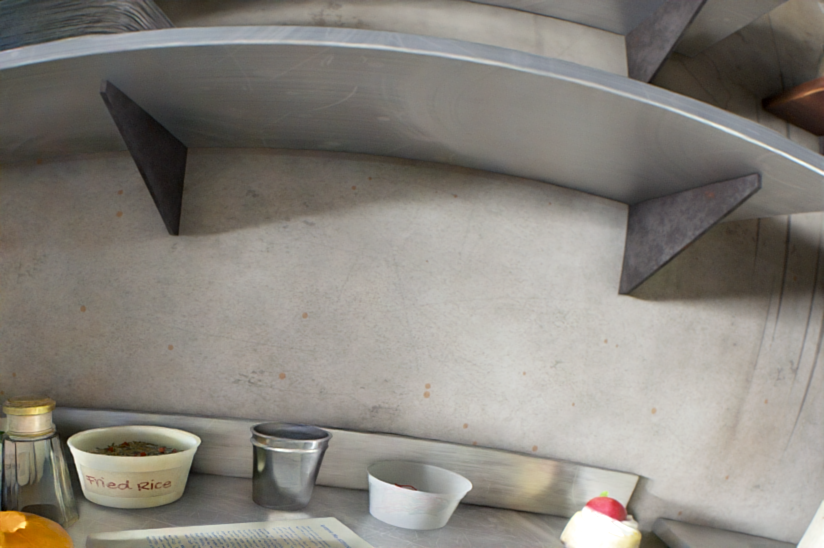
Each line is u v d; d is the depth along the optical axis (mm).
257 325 518
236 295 501
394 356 515
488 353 494
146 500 515
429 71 173
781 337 387
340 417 566
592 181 315
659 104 135
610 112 167
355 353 520
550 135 235
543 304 448
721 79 192
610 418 506
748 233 324
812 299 342
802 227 289
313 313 501
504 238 413
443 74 174
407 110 246
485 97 196
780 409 439
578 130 211
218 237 463
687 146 174
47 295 523
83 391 590
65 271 503
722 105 220
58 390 593
